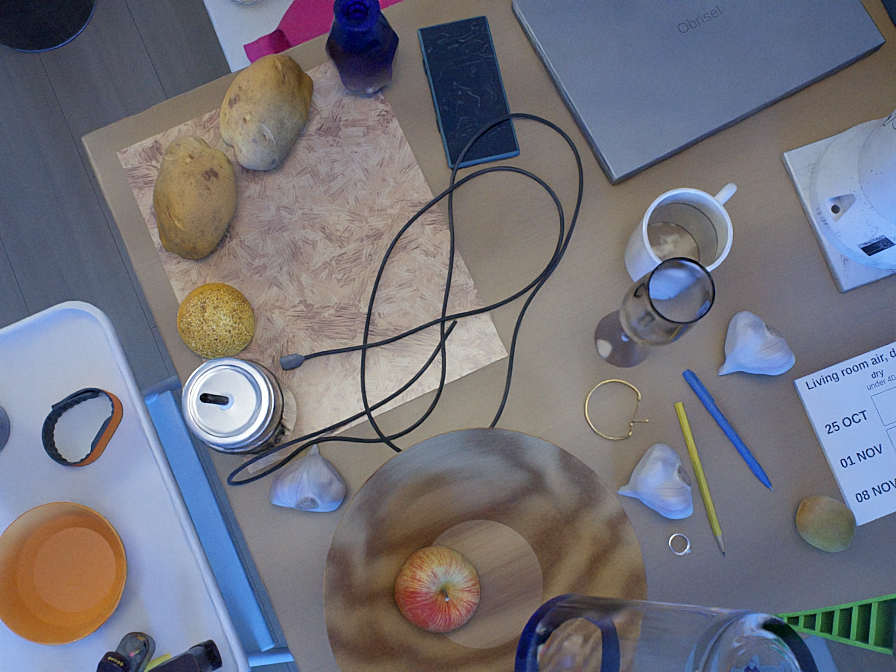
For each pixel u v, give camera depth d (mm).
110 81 1745
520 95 955
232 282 918
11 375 894
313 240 926
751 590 872
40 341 899
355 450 894
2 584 828
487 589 866
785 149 946
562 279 922
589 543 837
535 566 870
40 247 1690
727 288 921
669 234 923
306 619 867
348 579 812
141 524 870
